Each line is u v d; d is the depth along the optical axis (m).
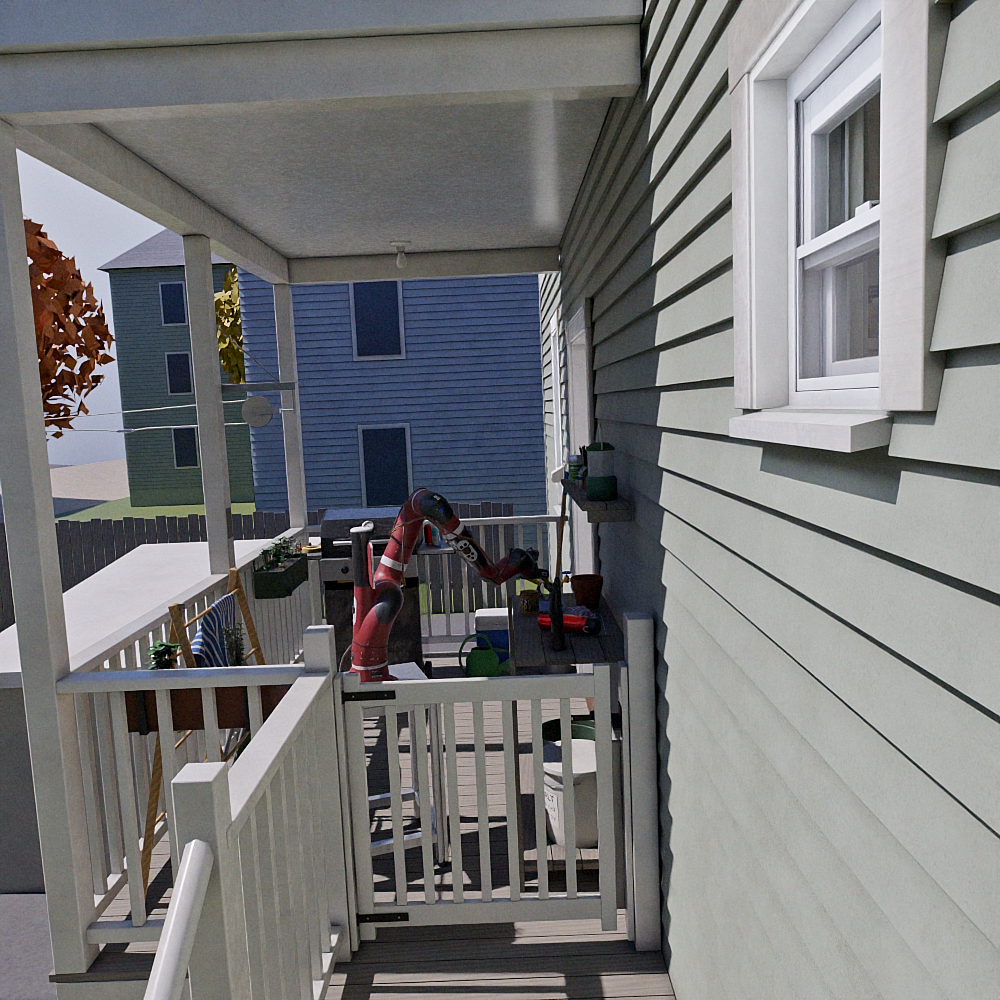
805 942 1.285
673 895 2.438
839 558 1.117
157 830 3.270
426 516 3.194
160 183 3.476
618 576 3.323
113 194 3.216
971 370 0.791
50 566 2.533
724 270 1.633
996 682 0.754
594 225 3.660
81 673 2.609
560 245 5.457
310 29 2.265
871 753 1.040
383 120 2.991
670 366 2.145
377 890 3.020
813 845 1.256
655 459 2.383
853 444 0.939
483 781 2.603
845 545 1.104
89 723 2.791
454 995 2.463
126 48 2.322
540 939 2.703
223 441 4.153
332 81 2.328
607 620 3.345
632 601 2.959
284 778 2.170
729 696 1.685
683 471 2.015
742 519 1.563
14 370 2.422
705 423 1.784
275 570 4.682
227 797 1.591
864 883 1.055
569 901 2.642
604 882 2.632
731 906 1.734
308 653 2.518
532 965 2.579
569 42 2.313
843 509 1.081
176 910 1.437
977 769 0.796
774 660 1.410
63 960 2.629
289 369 5.636
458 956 2.637
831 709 1.169
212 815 1.529
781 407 1.401
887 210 0.898
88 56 2.324
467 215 4.530
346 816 2.586
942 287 0.828
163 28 2.267
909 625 0.917
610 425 3.426
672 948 2.447
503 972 2.553
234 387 4.164
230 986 1.569
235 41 2.311
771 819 1.433
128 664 3.135
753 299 1.398
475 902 2.649
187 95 2.334
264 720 2.649
